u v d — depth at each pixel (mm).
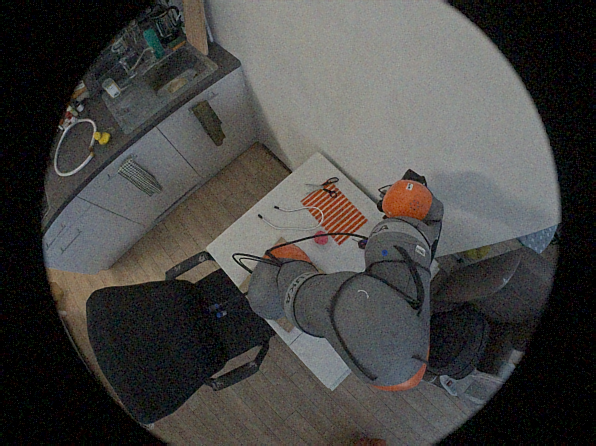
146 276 1795
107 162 1101
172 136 1340
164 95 1396
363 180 1188
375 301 290
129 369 681
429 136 686
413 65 560
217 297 1292
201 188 2010
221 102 1429
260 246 1125
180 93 1195
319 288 363
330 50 736
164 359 837
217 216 1938
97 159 1088
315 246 1125
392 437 1460
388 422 1497
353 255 1112
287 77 1046
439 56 489
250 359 1633
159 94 1400
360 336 277
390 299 296
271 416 1519
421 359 291
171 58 1321
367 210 1176
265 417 1516
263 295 633
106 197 1267
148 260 1832
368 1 509
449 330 1030
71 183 1051
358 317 283
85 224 1264
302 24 734
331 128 1079
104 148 1106
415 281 357
